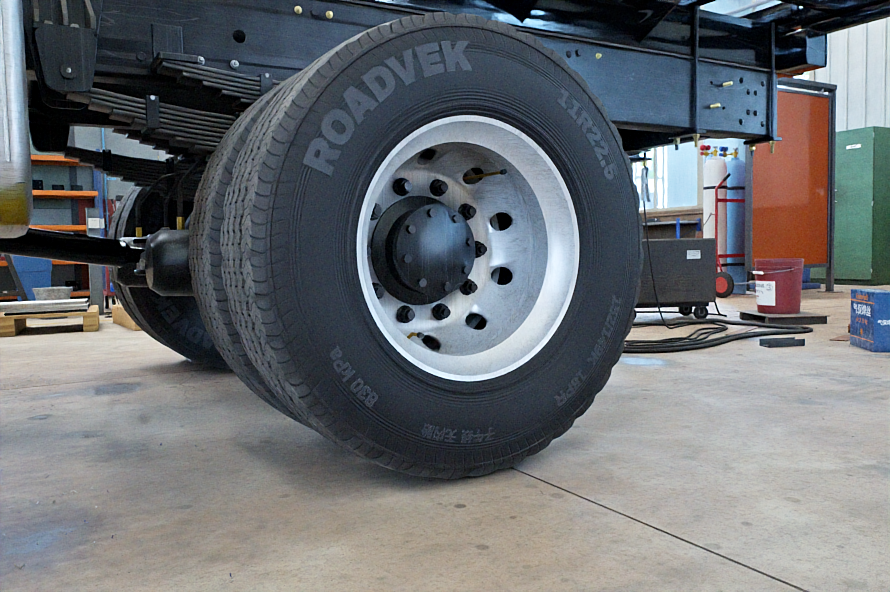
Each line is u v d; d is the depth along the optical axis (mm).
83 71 1756
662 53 2962
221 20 2069
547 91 1663
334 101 1407
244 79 1973
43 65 1713
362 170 1452
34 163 8657
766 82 3300
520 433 1669
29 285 7919
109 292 6705
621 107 2858
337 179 1417
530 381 1687
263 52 2134
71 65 1729
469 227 1818
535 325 1763
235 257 1438
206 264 1661
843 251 8483
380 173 1492
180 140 1894
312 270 1395
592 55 2771
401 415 1506
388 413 1492
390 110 1470
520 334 1751
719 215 7081
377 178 1489
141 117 1843
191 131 1906
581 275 1765
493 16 2536
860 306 3507
